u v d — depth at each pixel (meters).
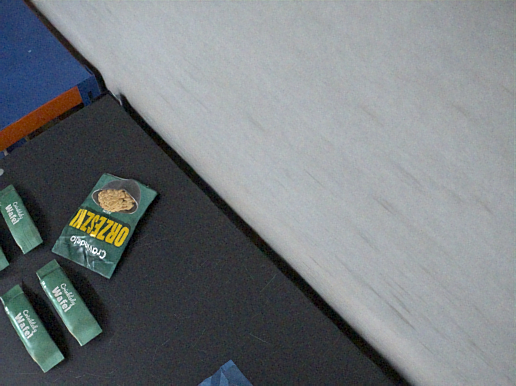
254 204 0.564
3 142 0.723
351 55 0.287
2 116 0.723
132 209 0.599
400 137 0.294
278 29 0.331
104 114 0.720
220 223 0.604
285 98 0.378
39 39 0.849
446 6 0.209
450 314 0.357
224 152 0.546
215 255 0.577
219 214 0.612
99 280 0.555
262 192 0.525
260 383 0.485
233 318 0.529
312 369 0.494
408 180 0.312
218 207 0.621
